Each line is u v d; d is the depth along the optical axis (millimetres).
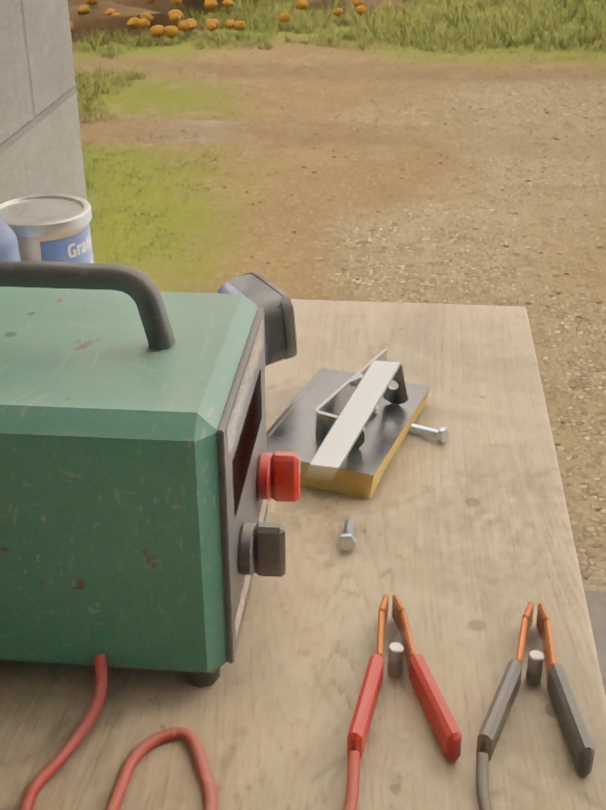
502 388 1100
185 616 689
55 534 669
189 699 717
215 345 715
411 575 832
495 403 1072
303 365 1148
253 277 1064
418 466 970
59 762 663
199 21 8188
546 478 952
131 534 664
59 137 1586
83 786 654
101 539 668
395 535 878
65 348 712
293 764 668
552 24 7719
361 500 923
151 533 663
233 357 716
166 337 707
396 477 954
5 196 1383
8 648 714
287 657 752
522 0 9082
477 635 771
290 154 5032
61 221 1166
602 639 2085
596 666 743
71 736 677
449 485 943
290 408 1016
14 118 1404
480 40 7420
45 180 1532
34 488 656
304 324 1239
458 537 875
